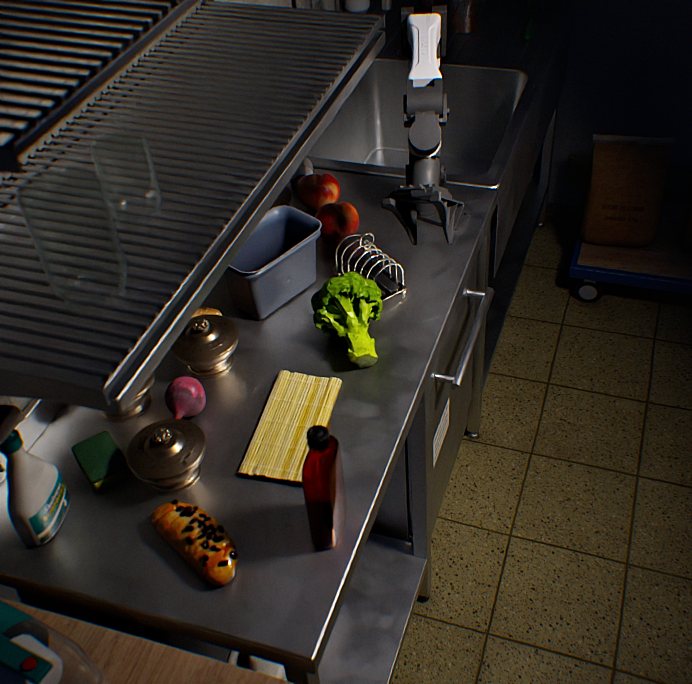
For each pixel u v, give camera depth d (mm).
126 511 1401
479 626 2196
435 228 1925
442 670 2119
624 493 2469
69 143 1424
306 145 1456
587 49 2998
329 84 1526
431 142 1540
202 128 1431
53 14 1002
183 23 1751
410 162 1623
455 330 2045
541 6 2782
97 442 1472
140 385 1073
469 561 2335
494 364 2882
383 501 2106
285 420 1514
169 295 1119
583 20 2940
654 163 2830
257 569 1305
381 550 2141
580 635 2165
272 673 1689
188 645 1990
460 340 2137
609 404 2721
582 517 2417
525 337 2970
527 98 2337
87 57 915
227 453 1477
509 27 2685
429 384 1856
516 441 2632
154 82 1566
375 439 1480
